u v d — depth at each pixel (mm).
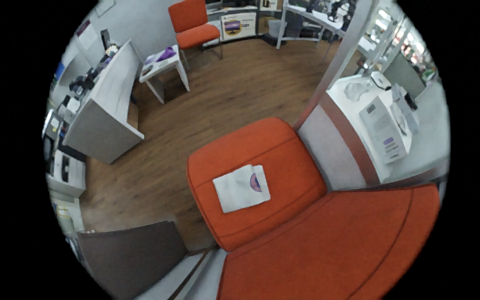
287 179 421
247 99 1164
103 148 672
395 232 54
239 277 169
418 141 127
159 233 525
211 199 394
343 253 109
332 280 71
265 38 1633
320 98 334
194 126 1053
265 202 393
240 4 1192
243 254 269
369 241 88
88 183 729
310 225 260
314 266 121
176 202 813
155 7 687
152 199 802
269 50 1558
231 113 1102
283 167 435
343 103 286
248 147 463
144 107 1157
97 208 637
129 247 253
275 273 149
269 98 1174
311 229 240
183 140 1003
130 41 819
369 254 67
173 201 814
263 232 358
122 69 741
